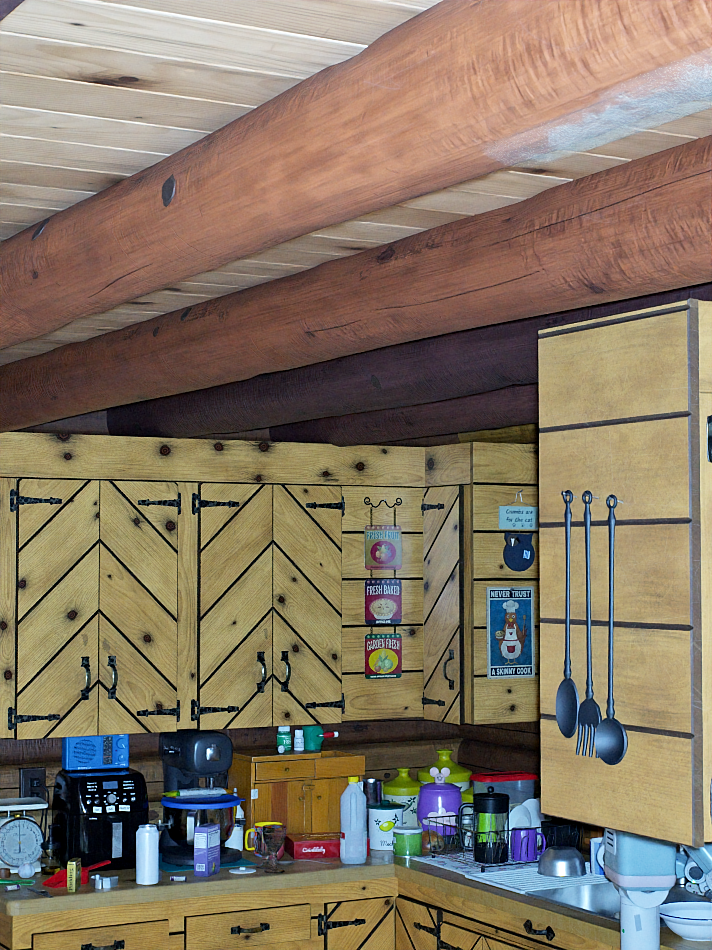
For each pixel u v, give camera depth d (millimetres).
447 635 5700
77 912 4983
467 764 6287
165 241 2254
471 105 1596
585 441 2722
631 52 1395
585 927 4587
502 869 5340
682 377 2518
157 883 5141
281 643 5589
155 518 5396
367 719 5758
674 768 2514
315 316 3136
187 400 5143
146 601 5370
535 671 5705
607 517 2667
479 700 5594
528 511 5705
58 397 4402
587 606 2668
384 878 5477
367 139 1768
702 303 2533
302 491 5650
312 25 1760
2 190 2538
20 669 5165
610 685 2606
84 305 2645
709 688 2513
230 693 5494
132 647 5341
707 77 1378
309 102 1861
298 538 5636
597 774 2674
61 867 5411
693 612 2491
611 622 2611
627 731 2612
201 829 5252
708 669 2514
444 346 3871
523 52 1502
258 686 5539
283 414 4658
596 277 2438
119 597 5327
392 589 5817
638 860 3945
